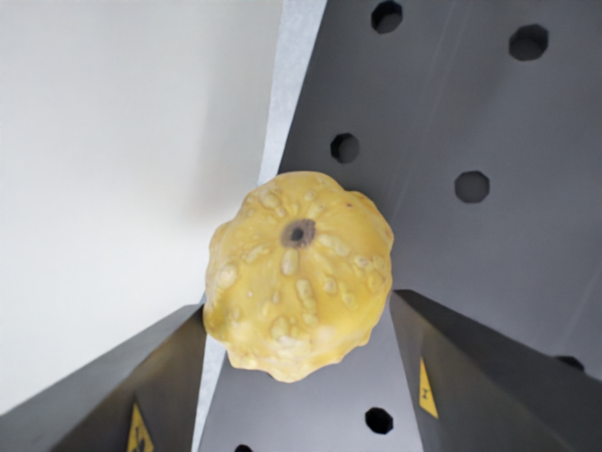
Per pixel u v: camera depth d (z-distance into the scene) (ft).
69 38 0.273
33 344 0.358
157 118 0.365
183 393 0.350
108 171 0.330
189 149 0.417
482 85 0.458
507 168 0.456
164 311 0.549
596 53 0.416
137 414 0.254
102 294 0.400
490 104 0.457
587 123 0.424
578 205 0.433
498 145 0.457
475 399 0.231
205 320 0.407
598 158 0.423
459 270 0.485
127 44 0.318
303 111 0.542
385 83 0.498
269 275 0.340
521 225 0.455
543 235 0.448
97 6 0.288
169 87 0.371
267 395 0.602
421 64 0.481
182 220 0.451
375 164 0.512
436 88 0.477
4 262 0.281
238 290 0.355
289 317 0.334
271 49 0.535
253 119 0.524
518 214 0.456
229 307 0.359
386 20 0.529
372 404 0.541
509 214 0.459
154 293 0.493
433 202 0.489
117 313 0.448
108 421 0.220
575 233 0.437
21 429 0.191
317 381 0.569
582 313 0.441
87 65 0.289
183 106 0.394
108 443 0.218
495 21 0.448
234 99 0.474
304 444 0.586
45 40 0.259
